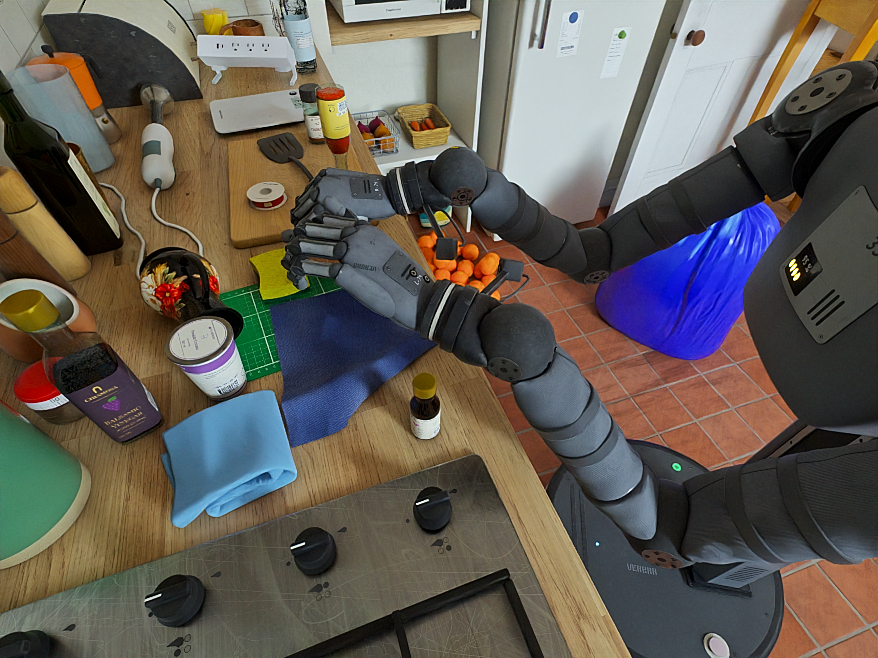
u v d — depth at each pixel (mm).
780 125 576
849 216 465
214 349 502
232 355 526
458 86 1946
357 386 555
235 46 1140
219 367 514
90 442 533
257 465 469
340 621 412
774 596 1012
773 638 964
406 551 450
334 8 1688
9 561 439
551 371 408
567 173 2007
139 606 420
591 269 740
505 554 449
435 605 401
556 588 435
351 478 505
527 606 420
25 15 987
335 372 576
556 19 1523
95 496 492
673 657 938
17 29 937
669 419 1594
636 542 517
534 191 2017
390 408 563
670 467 1202
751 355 1784
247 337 634
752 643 956
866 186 460
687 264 1503
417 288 410
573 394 414
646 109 1951
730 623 977
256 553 449
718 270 1462
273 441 496
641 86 2010
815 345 480
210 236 786
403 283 405
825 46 2110
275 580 433
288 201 823
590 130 1884
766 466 436
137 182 895
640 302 1676
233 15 1362
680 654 941
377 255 404
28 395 505
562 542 462
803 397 493
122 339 634
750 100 2135
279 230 767
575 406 417
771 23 1858
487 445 531
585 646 406
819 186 522
